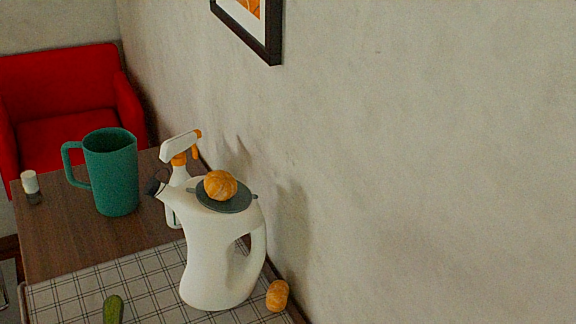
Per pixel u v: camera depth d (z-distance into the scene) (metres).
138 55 2.018
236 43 1.115
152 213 1.338
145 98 2.088
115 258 1.214
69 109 2.180
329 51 0.794
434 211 0.661
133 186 1.309
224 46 1.182
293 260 1.108
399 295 0.776
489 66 0.533
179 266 1.198
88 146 1.289
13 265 2.395
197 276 1.072
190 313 1.097
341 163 0.838
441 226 0.655
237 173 1.302
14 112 2.104
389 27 0.657
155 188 0.980
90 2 2.123
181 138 1.200
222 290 1.073
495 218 0.573
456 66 0.572
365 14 0.694
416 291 0.735
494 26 0.516
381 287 0.816
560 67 0.465
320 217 0.948
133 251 1.233
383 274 0.802
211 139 1.430
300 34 0.861
